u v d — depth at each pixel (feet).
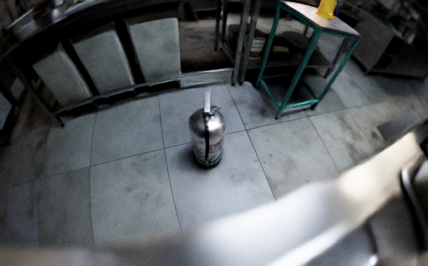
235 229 0.520
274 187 3.485
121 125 3.771
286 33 5.686
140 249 0.439
